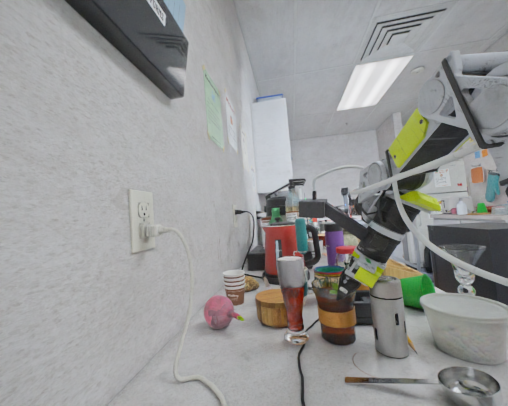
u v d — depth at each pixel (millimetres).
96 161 362
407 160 339
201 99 858
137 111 475
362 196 450
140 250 439
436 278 1876
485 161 2612
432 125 289
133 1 417
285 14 1862
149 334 451
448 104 258
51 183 291
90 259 336
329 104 3498
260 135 2093
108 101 398
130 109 454
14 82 260
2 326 231
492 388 298
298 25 1980
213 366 412
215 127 997
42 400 260
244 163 1587
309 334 496
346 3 1802
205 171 833
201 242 741
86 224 335
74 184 322
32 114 276
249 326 552
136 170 456
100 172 368
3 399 227
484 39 2324
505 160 213
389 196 417
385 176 380
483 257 1416
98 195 360
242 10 1798
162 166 551
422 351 411
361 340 459
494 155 222
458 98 237
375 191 407
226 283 668
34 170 273
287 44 2193
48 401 266
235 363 416
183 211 637
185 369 409
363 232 439
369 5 1836
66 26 331
